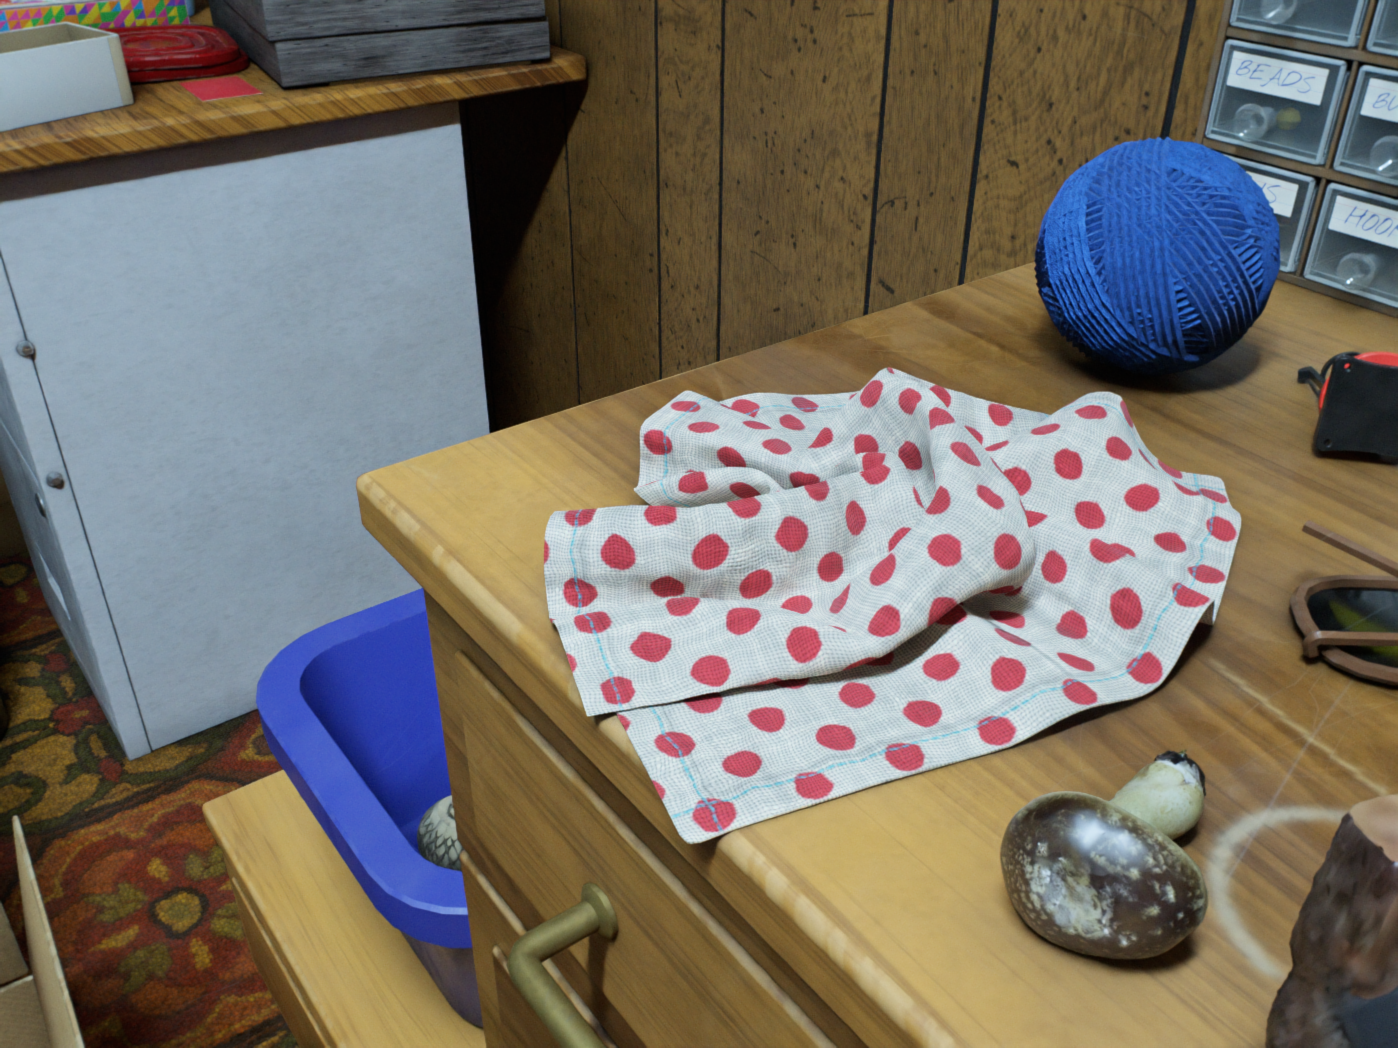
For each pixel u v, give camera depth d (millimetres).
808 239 1096
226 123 1090
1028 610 351
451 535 385
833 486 360
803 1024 300
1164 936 238
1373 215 522
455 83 1200
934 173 953
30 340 1094
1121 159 446
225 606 1324
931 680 324
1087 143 836
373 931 864
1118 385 475
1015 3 846
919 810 287
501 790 425
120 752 1349
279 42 1117
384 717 905
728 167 1154
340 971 837
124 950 1130
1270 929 259
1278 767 300
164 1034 1058
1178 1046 236
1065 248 450
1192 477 414
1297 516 396
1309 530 347
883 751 302
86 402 1146
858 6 962
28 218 1051
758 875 273
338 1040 793
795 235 1108
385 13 1145
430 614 435
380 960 844
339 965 841
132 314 1136
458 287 1326
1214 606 330
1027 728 306
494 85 1225
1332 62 516
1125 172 439
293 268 1208
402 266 1276
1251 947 255
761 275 1166
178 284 1149
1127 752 304
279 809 962
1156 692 323
